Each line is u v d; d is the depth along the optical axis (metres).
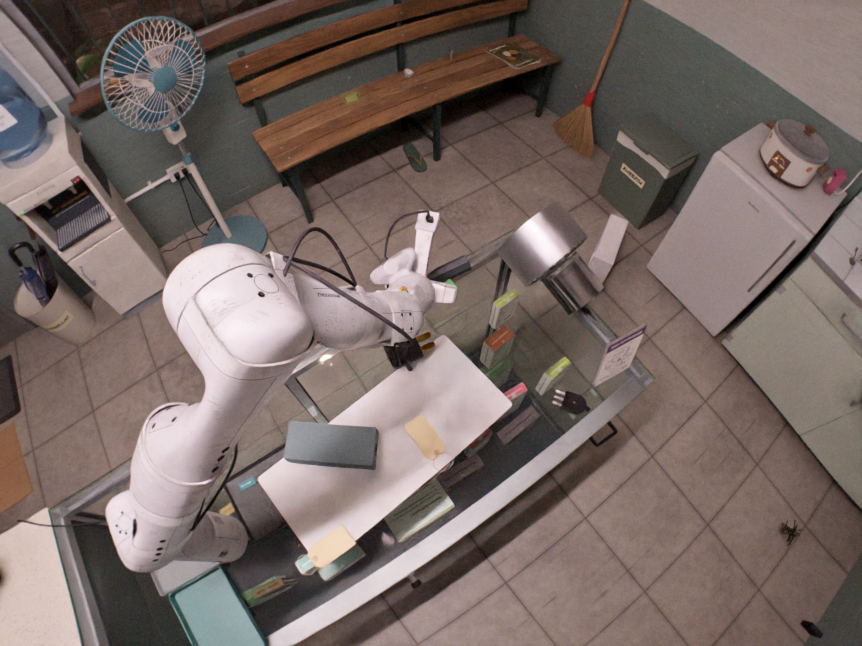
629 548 1.570
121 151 1.702
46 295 1.619
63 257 1.519
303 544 0.763
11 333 1.897
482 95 2.894
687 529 1.595
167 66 1.253
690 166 2.070
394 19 1.989
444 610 1.469
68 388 1.828
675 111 2.044
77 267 1.599
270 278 0.322
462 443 0.864
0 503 1.539
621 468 1.729
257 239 2.226
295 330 0.306
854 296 1.198
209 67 1.694
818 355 1.437
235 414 0.328
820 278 1.303
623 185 2.259
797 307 1.446
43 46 1.261
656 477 1.706
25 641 0.640
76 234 1.506
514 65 2.328
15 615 0.658
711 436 1.786
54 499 1.569
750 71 1.565
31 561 0.702
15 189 1.214
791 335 1.526
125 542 0.460
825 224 1.618
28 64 1.234
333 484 0.820
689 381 1.914
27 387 1.817
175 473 0.363
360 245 2.247
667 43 1.839
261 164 2.288
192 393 1.851
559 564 1.550
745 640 1.354
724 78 1.695
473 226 2.317
